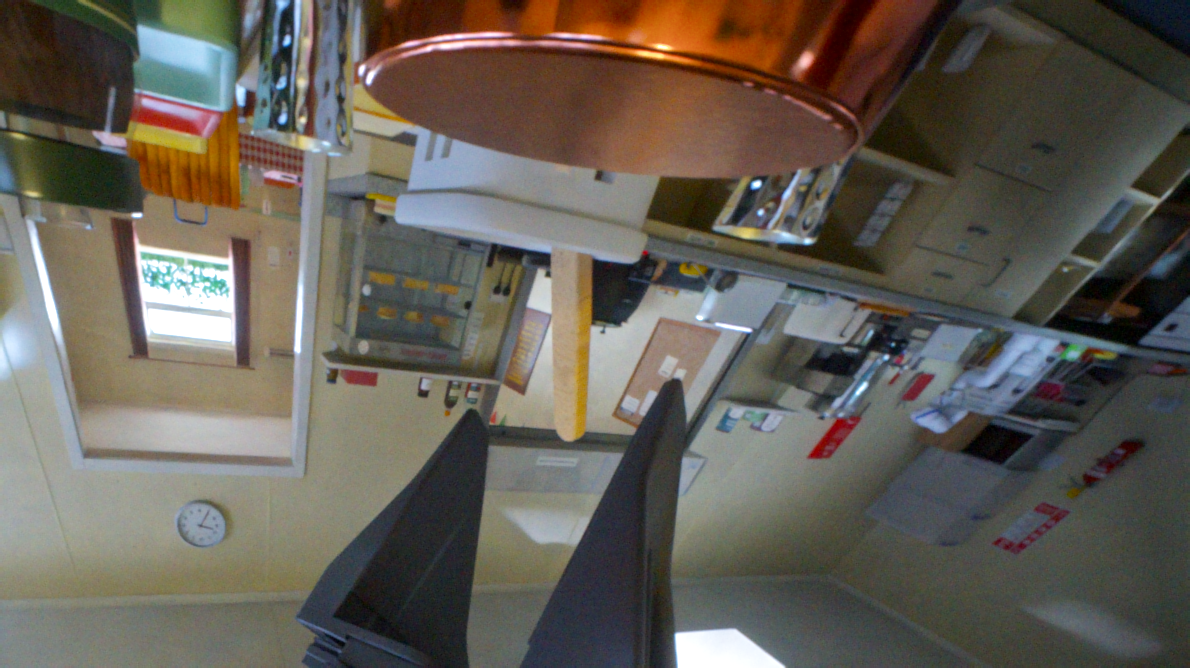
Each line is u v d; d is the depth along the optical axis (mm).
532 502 3343
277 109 190
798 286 2269
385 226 1775
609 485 100
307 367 2389
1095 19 1776
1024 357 2969
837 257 2406
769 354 2995
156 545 2869
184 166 597
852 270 2175
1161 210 2643
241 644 2936
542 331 5939
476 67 50
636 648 81
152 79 286
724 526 4017
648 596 106
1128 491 3298
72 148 136
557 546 3699
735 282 2077
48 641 2728
